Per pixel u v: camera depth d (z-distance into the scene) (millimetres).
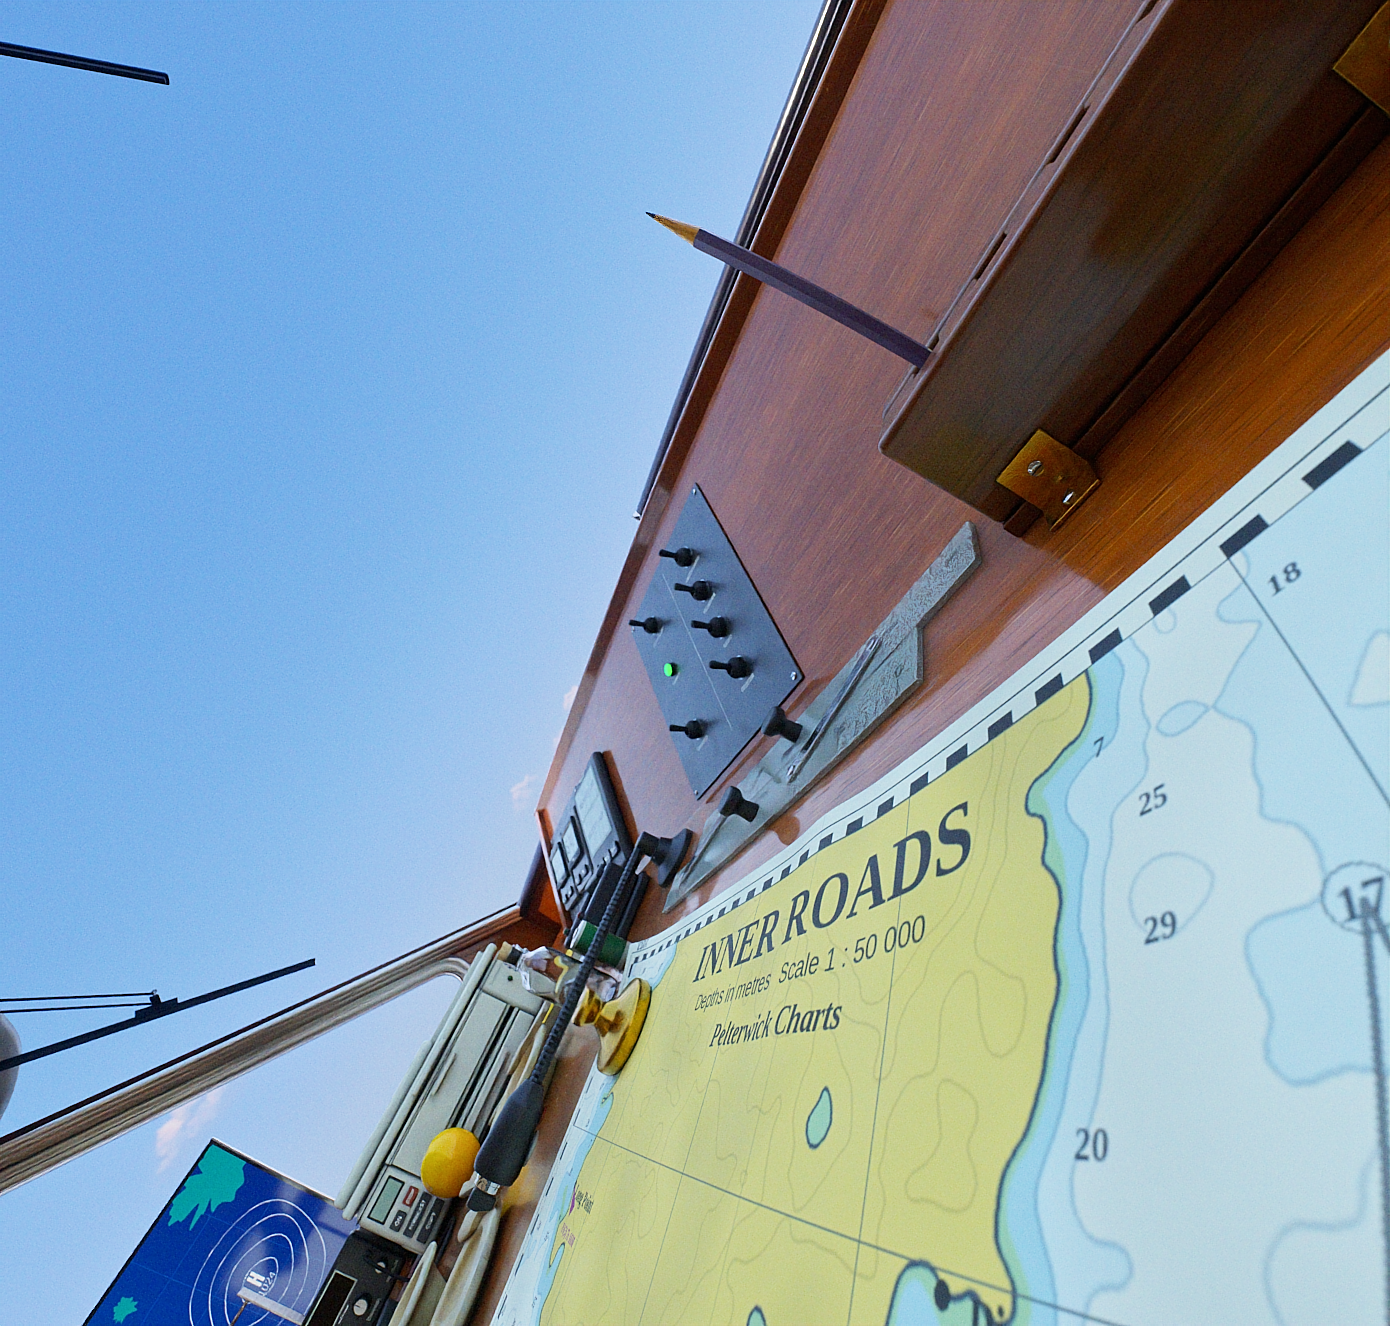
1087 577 145
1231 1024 63
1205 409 125
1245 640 90
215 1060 1000
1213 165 114
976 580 211
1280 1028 58
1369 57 92
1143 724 104
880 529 313
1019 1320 65
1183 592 109
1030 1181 76
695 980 277
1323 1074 52
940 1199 88
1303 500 89
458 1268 375
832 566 349
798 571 377
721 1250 130
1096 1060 78
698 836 454
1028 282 143
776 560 396
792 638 387
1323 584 79
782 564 391
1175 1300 52
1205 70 104
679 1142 192
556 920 1456
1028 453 172
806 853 230
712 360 433
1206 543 108
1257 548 95
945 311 188
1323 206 110
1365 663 68
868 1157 109
